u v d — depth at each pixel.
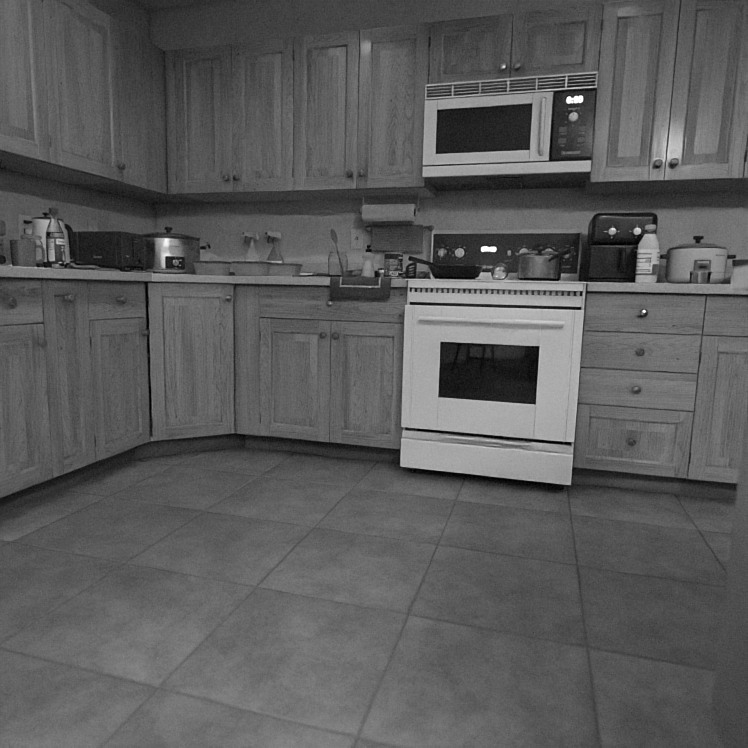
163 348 2.795
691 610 1.610
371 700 1.232
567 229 2.917
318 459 2.948
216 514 2.209
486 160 2.674
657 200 2.866
